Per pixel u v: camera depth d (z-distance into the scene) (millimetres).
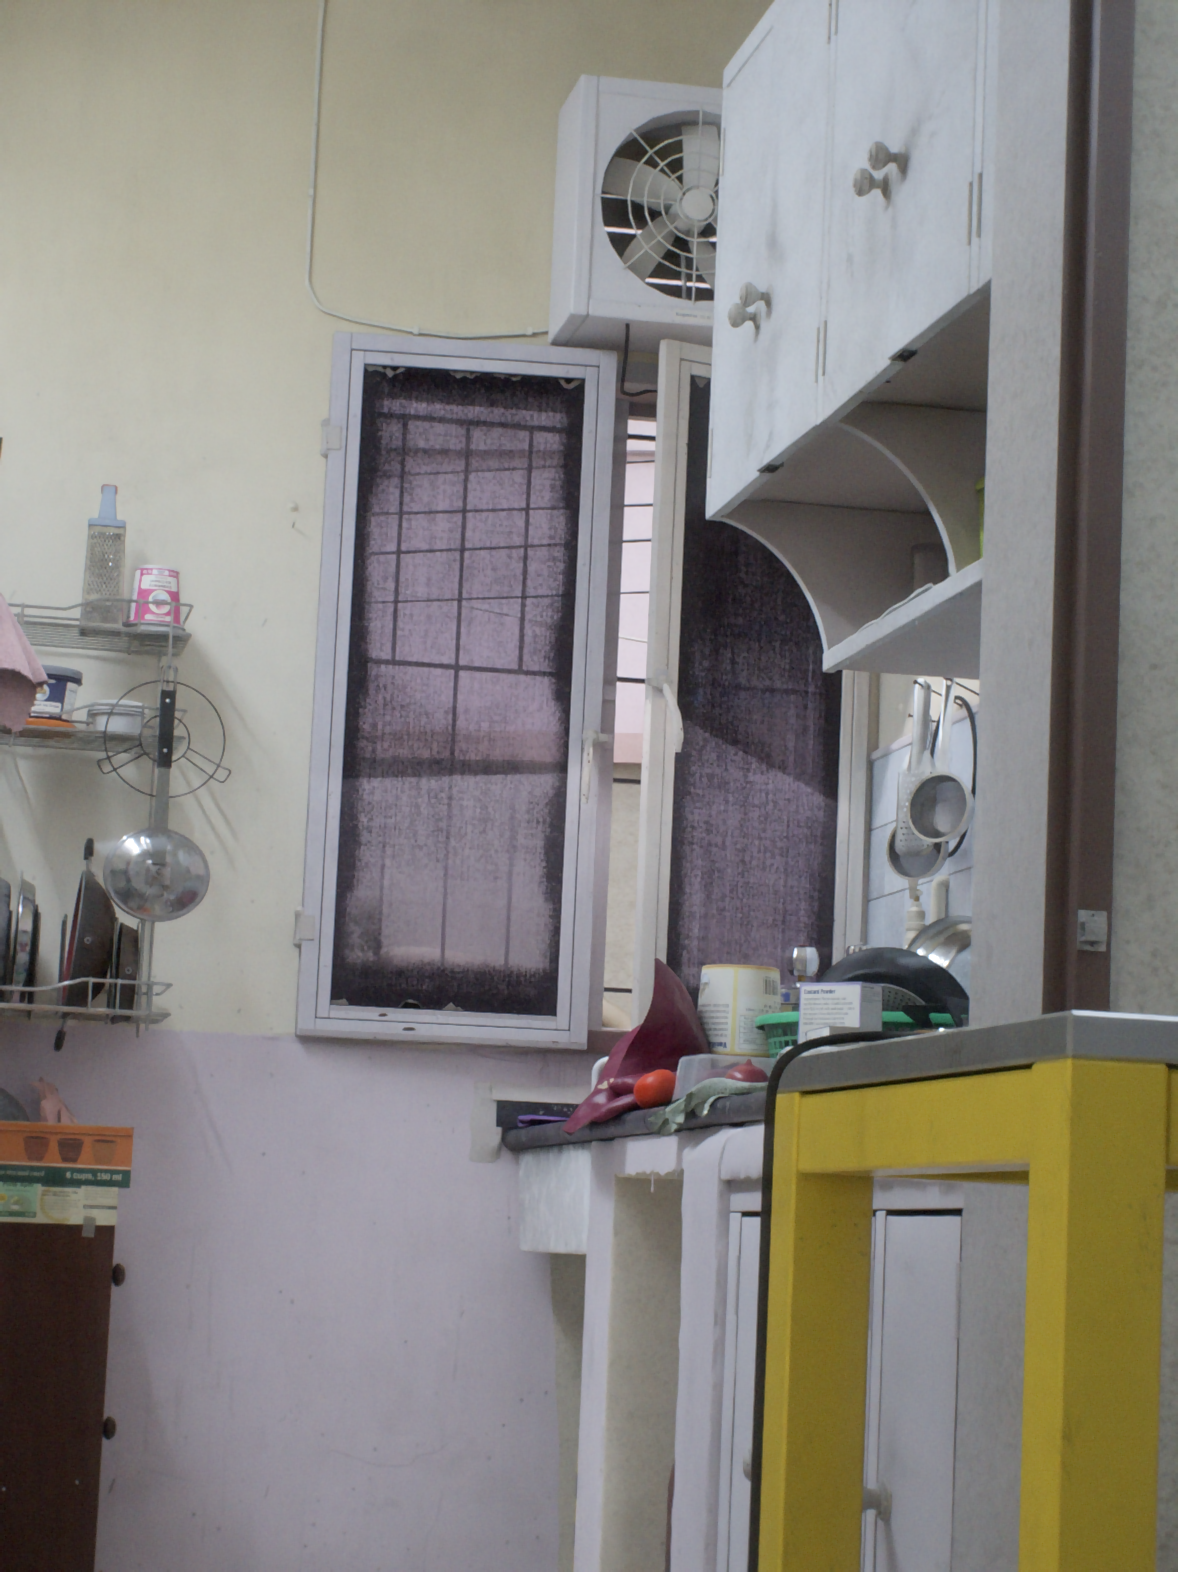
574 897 5355
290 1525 5226
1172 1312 2873
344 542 5386
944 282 3594
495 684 5390
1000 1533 2918
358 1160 5307
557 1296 5339
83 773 5298
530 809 5372
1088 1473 1197
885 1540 3263
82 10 5434
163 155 5432
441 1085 5344
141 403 5380
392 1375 5279
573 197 5371
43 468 5340
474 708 5382
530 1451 5304
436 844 5350
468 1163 5338
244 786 5341
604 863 5427
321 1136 5301
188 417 5391
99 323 5382
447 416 5433
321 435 5427
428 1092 5339
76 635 5209
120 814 5301
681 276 5482
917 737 5006
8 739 5222
